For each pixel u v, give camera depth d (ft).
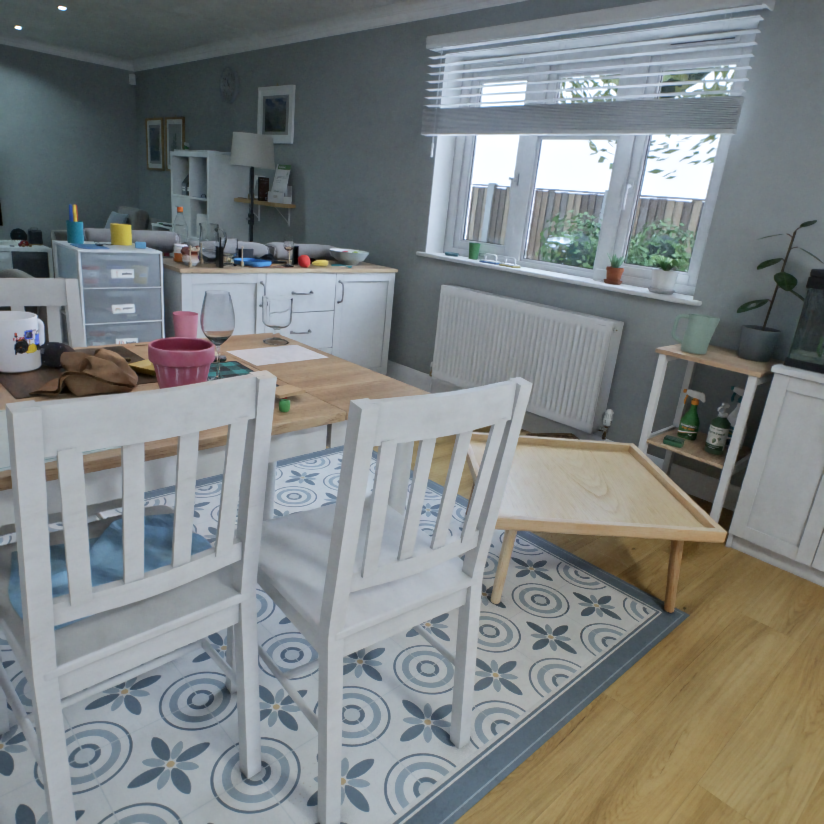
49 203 22.251
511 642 6.195
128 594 3.474
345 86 14.710
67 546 3.115
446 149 13.173
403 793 4.499
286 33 15.865
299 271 11.957
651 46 10.092
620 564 7.825
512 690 5.574
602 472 7.840
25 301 5.850
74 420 2.897
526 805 4.509
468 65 12.749
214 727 4.885
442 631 6.252
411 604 4.191
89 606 3.355
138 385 4.932
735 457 8.337
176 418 3.218
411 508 3.786
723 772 4.954
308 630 4.059
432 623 6.357
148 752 4.616
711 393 9.679
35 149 21.499
